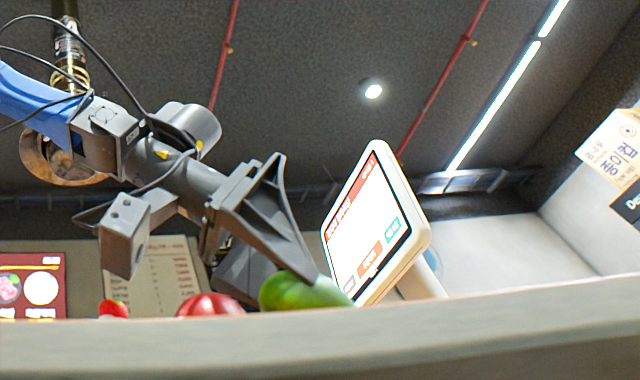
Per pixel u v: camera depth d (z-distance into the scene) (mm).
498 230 2935
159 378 229
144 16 2486
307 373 226
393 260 595
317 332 239
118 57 2652
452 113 2879
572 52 2559
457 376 242
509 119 2911
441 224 3038
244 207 353
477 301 242
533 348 221
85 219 3329
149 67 2691
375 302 640
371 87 2631
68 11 1349
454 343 224
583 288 238
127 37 2569
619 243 2433
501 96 2729
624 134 2125
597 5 2352
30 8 2471
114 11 2472
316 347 232
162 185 429
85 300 2789
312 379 231
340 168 3211
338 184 3052
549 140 2939
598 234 2563
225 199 352
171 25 2516
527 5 2372
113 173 511
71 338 248
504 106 2838
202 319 252
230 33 2441
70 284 2889
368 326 239
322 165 3191
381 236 636
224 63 2663
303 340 236
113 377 230
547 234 2851
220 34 2544
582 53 2562
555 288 241
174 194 417
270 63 2657
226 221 344
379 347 228
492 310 236
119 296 2796
